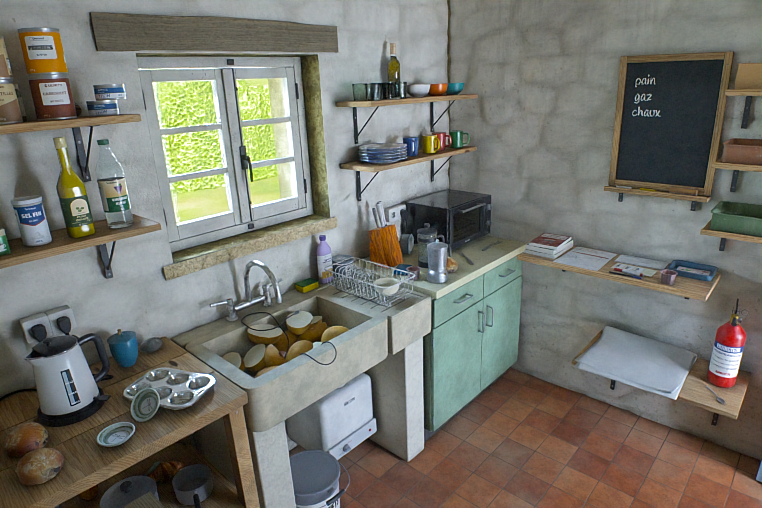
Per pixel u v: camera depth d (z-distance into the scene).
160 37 1.658
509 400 2.842
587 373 2.805
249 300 2.079
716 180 2.120
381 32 2.435
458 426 2.646
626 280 2.176
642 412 2.643
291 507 1.844
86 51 1.512
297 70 2.242
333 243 2.470
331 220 2.414
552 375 2.973
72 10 1.464
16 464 1.228
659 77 2.150
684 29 2.045
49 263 1.553
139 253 1.763
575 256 2.472
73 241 1.403
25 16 1.374
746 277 2.138
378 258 2.496
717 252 2.196
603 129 2.398
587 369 2.302
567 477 2.263
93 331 1.687
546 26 2.441
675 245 2.310
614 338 2.520
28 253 1.310
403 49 2.578
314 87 2.237
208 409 1.431
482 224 2.834
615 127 2.327
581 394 2.863
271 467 1.727
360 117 2.430
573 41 2.369
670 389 2.107
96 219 1.632
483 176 2.920
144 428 1.356
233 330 1.946
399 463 2.400
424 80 2.739
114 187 1.475
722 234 1.906
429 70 2.761
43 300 1.557
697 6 1.992
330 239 2.449
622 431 2.541
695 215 2.221
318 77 2.201
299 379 1.693
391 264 2.487
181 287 1.909
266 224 2.283
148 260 1.793
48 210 1.526
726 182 2.095
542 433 2.560
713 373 2.126
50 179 1.507
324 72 2.218
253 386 1.571
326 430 2.197
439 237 2.659
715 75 2.006
